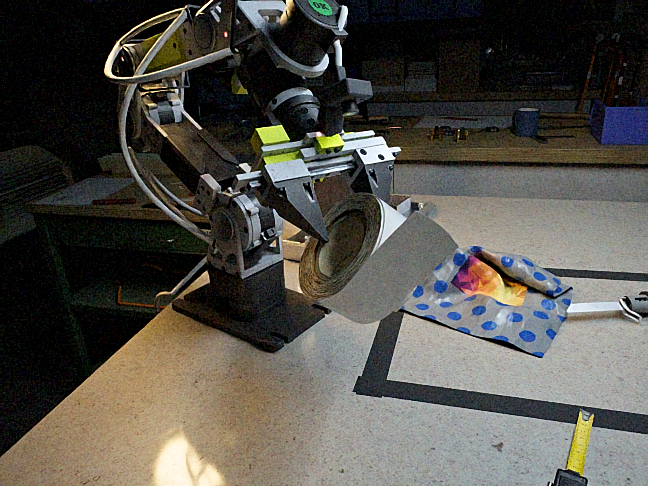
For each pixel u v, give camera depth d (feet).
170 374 2.041
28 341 7.804
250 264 2.282
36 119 16.061
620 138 5.627
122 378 2.033
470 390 1.862
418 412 1.771
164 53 2.082
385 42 15.872
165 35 1.907
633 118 5.520
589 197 5.882
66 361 7.265
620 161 5.520
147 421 1.799
